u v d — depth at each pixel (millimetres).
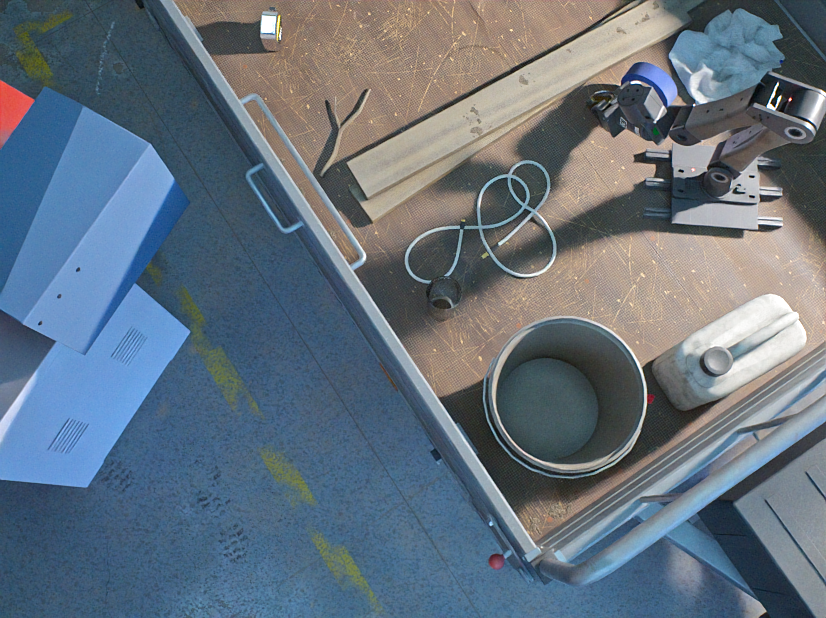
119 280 1678
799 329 1681
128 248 1641
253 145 1628
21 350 1733
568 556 1458
